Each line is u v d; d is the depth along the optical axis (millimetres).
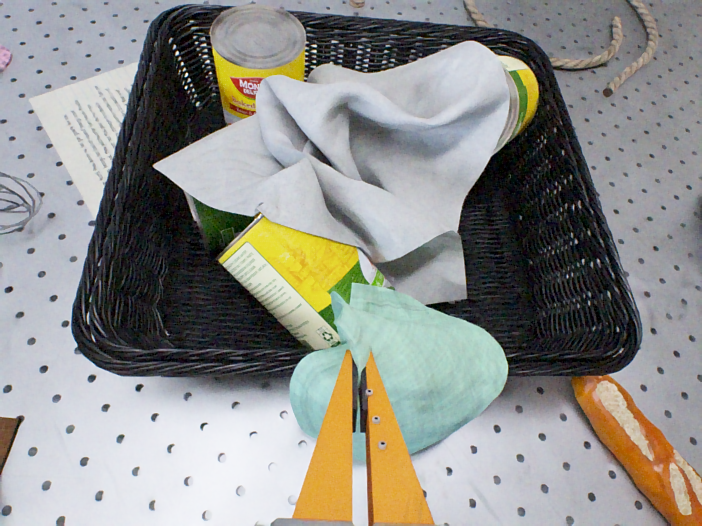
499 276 377
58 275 347
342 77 375
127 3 503
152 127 330
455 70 309
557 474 318
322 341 278
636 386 355
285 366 243
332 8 538
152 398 313
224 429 309
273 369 242
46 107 422
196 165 305
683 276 410
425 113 326
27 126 410
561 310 336
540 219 368
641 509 313
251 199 264
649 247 421
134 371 233
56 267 350
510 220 406
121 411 307
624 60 552
